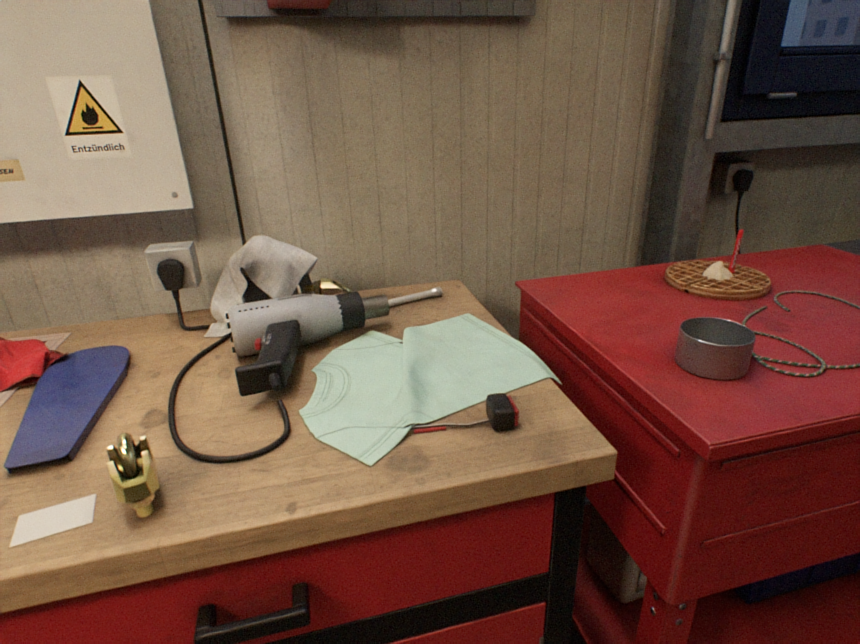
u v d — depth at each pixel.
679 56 1.206
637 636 0.806
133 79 0.827
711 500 0.636
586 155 1.246
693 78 1.197
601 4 1.121
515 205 1.251
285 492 0.547
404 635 0.652
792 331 0.811
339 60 1.038
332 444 0.614
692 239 1.246
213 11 0.955
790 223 1.479
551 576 0.680
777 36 1.109
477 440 0.617
